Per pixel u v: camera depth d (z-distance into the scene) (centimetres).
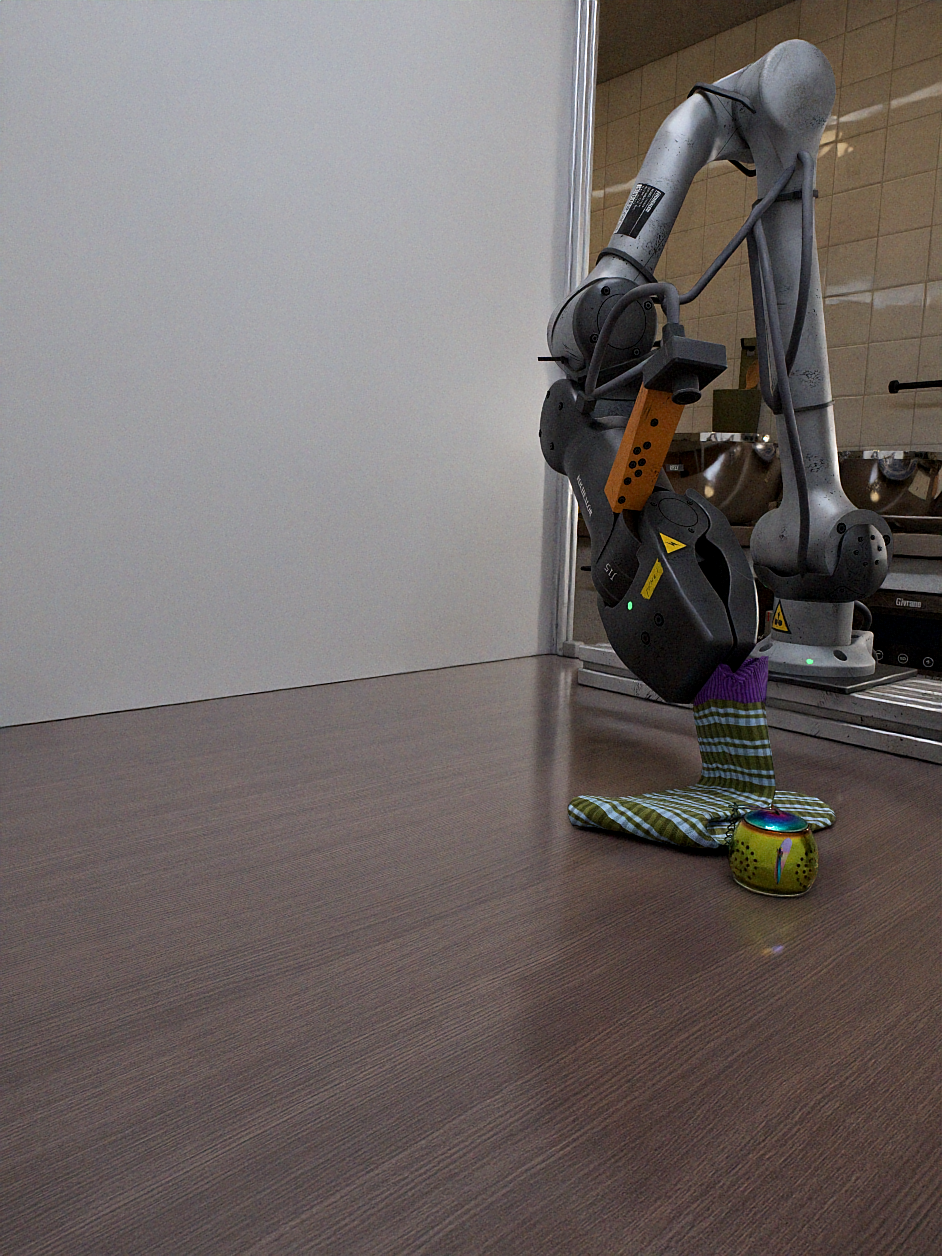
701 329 218.3
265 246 76.5
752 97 65.6
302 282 79.3
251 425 77.7
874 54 183.1
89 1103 26.1
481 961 34.8
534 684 88.8
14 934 35.9
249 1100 26.4
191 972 33.4
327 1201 22.7
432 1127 25.5
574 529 104.8
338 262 81.5
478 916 38.6
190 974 33.3
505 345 96.5
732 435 151.3
